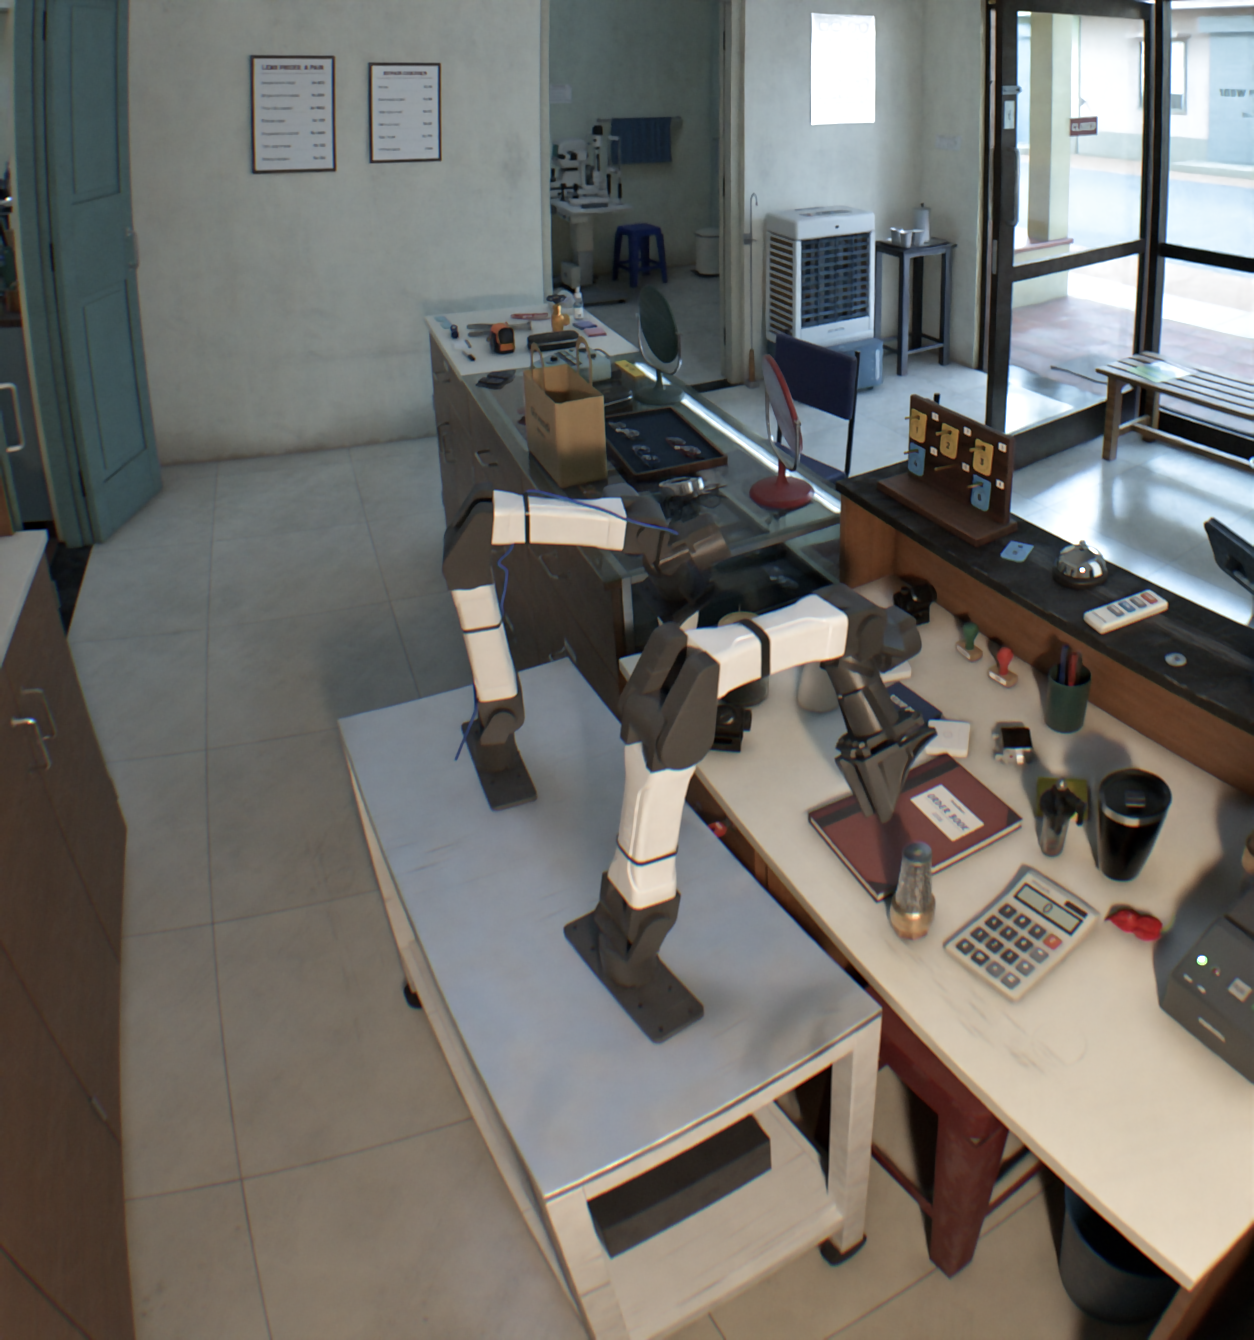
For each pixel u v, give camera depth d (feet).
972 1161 2.260
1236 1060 1.818
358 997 3.609
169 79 10.699
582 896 2.789
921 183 17.941
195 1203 2.003
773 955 2.550
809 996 2.358
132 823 4.511
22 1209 1.161
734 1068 2.037
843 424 13.952
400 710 3.831
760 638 2.737
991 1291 2.080
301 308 11.685
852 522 5.226
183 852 4.398
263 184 11.424
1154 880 2.756
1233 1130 1.598
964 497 4.798
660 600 3.942
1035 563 4.195
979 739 3.773
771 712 4.017
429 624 7.931
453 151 12.970
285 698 6.399
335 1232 2.090
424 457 11.942
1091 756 3.578
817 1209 2.267
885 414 14.373
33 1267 0.997
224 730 5.802
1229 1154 1.517
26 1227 1.113
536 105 13.688
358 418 12.084
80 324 8.420
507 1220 2.370
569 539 3.622
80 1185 1.562
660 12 24.841
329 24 11.941
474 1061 1.948
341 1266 1.918
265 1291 1.672
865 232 15.857
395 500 10.540
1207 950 2.137
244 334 11.215
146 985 3.232
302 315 11.689
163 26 10.644
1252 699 2.944
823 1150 2.944
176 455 10.569
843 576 5.209
